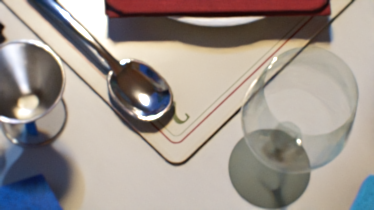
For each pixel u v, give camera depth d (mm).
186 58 705
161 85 686
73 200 658
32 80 643
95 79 691
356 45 727
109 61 681
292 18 727
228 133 689
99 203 659
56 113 669
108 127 682
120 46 704
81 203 658
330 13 706
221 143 685
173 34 712
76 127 680
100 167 669
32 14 707
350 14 738
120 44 704
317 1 706
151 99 686
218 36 714
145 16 691
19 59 628
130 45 705
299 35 721
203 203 666
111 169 670
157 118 672
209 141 685
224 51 710
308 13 704
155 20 715
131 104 681
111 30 708
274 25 723
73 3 714
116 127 682
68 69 697
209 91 696
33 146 669
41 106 632
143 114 676
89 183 664
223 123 689
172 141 678
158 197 665
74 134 677
